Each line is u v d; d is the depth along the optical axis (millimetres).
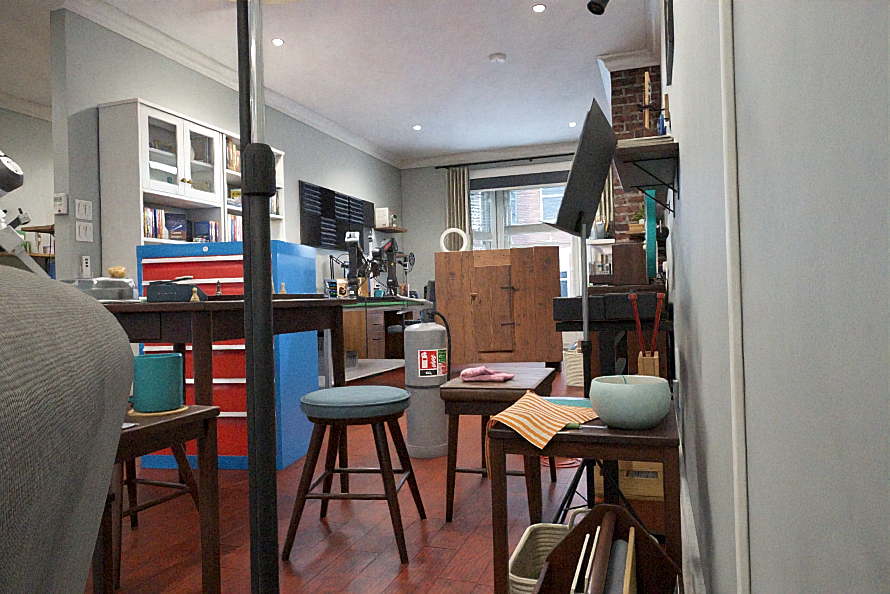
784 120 392
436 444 2906
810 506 354
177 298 1809
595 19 4265
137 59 4189
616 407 1172
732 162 613
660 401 1166
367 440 3296
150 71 4295
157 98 4348
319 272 6375
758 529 550
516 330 5949
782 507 437
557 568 1157
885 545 236
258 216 715
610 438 1156
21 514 147
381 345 6137
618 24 4354
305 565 1754
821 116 306
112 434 308
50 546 194
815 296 328
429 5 3995
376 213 7634
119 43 4050
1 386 146
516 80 5427
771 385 465
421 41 4550
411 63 4970
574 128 7047
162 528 2076
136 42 4185
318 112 6191
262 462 713
